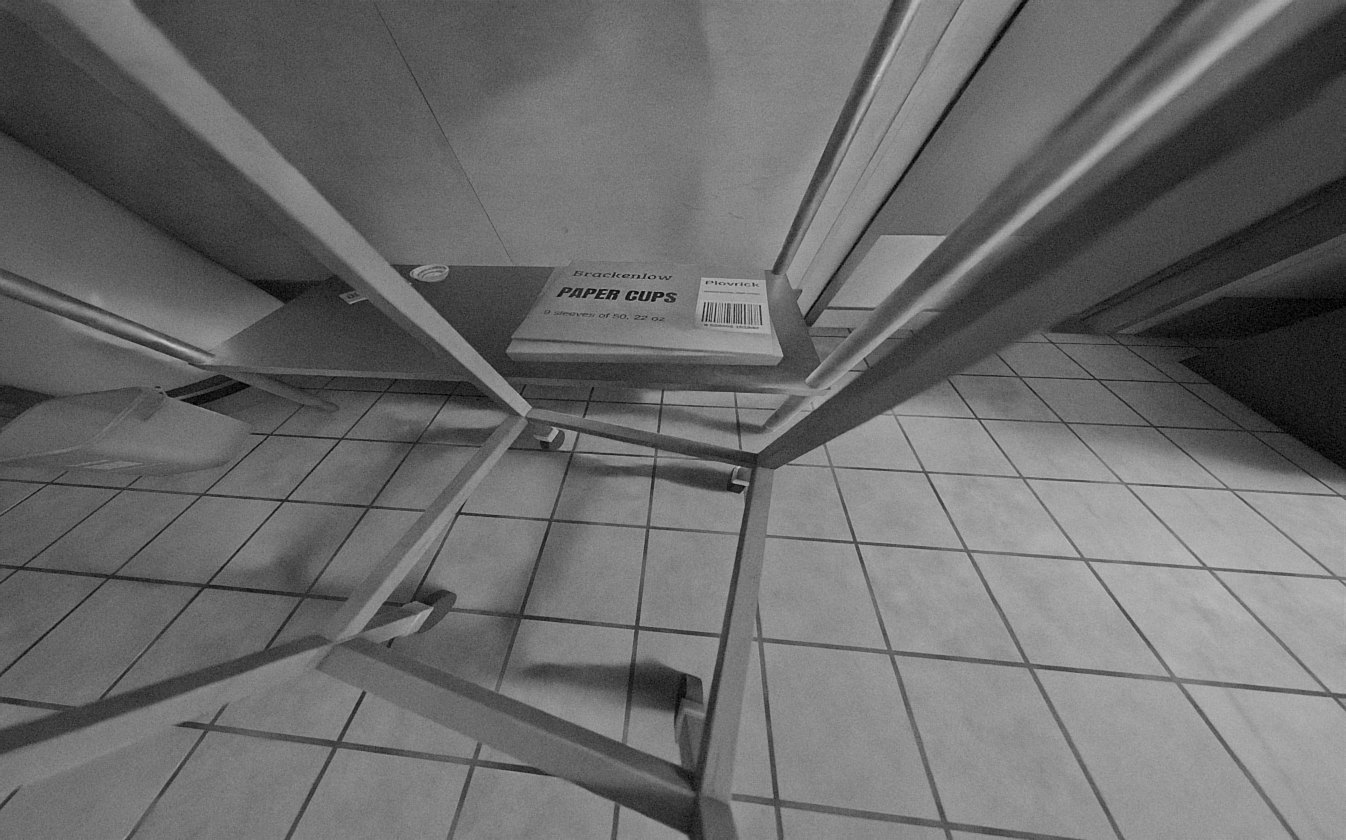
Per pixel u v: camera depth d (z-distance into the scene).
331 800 0.344
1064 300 0.109
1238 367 0.690
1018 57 0.443
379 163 0.573
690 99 0.459
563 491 0.583
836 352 0.376
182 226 0.738
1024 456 0.609
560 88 0.457
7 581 0.502
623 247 0.707
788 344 0.511
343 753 0.368
